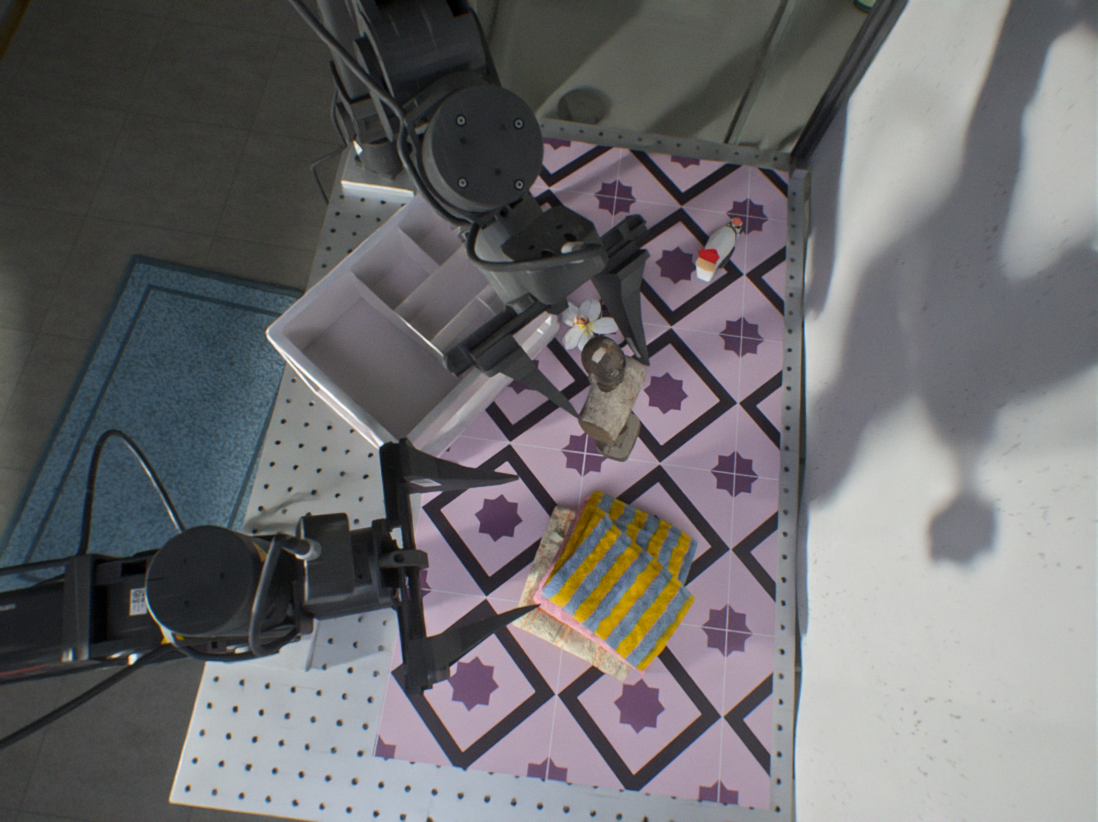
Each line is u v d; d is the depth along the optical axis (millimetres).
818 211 865
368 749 686
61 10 1810
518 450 783
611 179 898
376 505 758
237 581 393
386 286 743
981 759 435
